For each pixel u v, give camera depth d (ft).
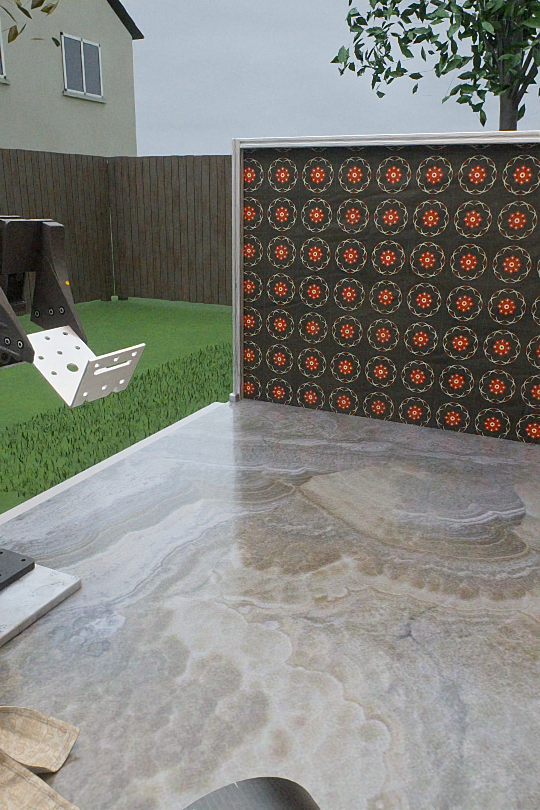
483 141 3.971
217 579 2.804
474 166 4.090
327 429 4.610
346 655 2.349
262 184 4.734
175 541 3.106
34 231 2.037
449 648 2.391
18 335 1.870
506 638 2.448
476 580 2.817
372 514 3.391
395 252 4.448
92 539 3.114
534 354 4.232
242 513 3.386
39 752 1.909
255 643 2.407
